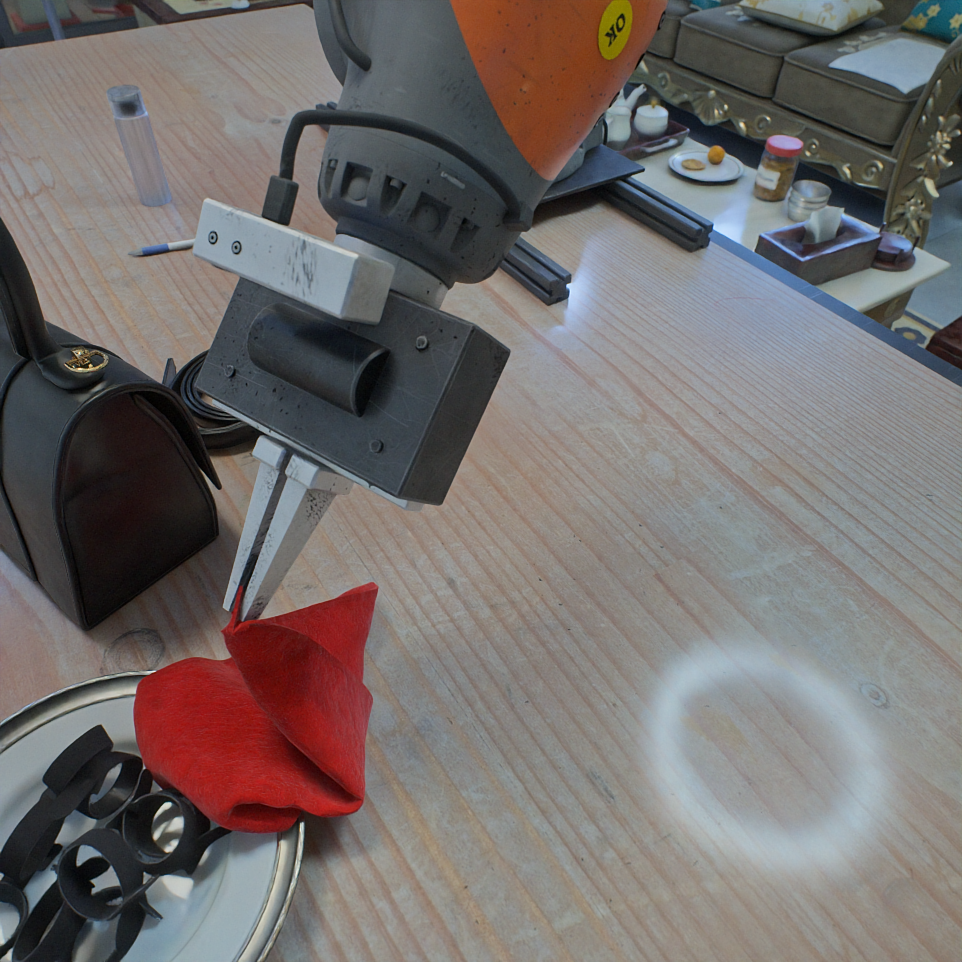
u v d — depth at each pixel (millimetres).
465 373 334
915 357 755
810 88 2535
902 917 402
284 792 396
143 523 510
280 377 362
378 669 501
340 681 433
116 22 3999
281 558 377
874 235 1562
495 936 393
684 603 541
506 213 343
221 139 1094
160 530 523
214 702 441
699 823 435
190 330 764
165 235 898
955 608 541
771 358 746
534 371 726
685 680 498
